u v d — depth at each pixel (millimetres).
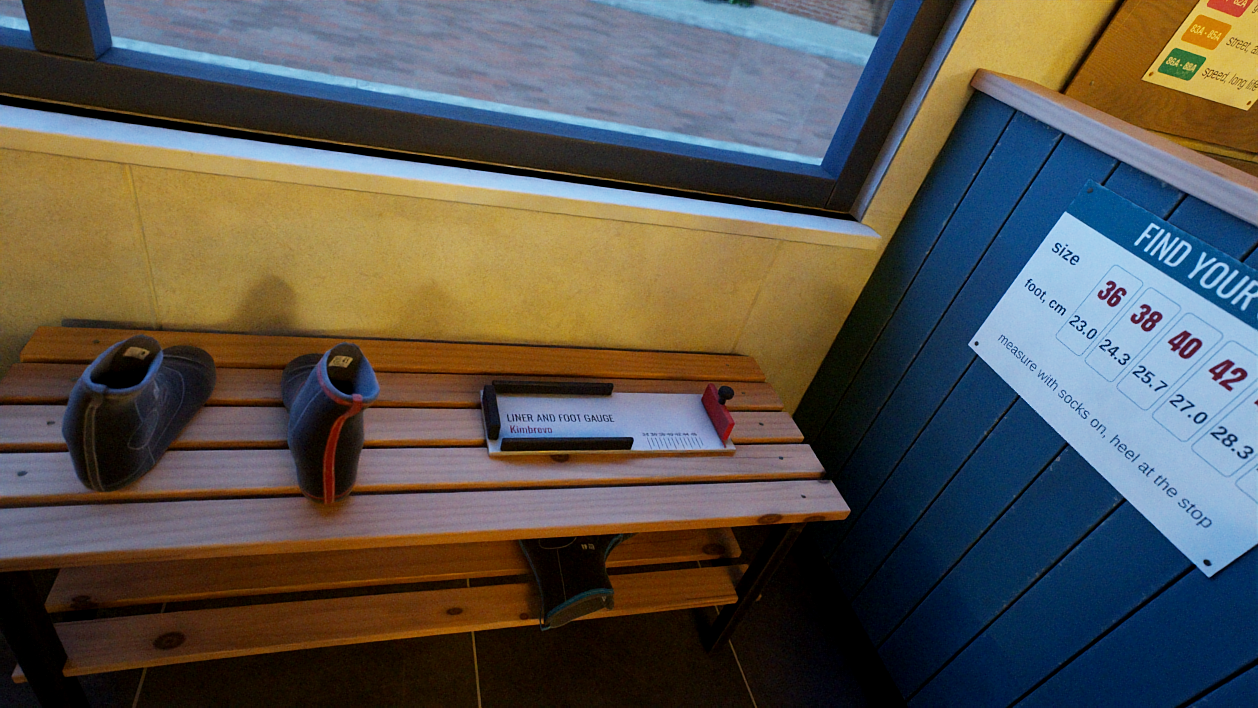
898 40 1080
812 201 1227
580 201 1006
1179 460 810
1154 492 834
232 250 969
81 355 909
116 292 965
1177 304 819
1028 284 1003
